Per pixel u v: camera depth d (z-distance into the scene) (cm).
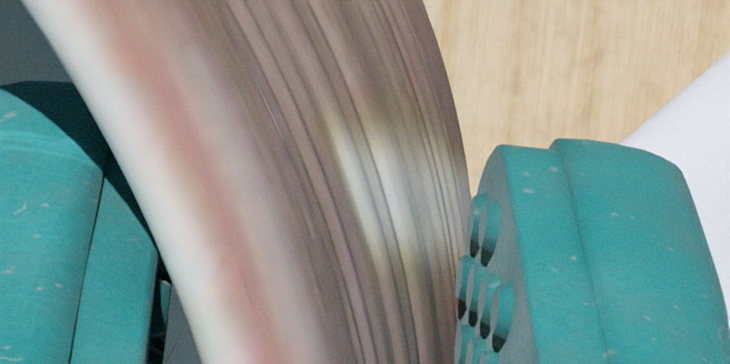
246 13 9.7
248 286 8.9
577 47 41.4
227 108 9.0
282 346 9.0
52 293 9.0
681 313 9.6
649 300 9.6
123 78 8.7
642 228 10.2
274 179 9.2
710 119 36.4
